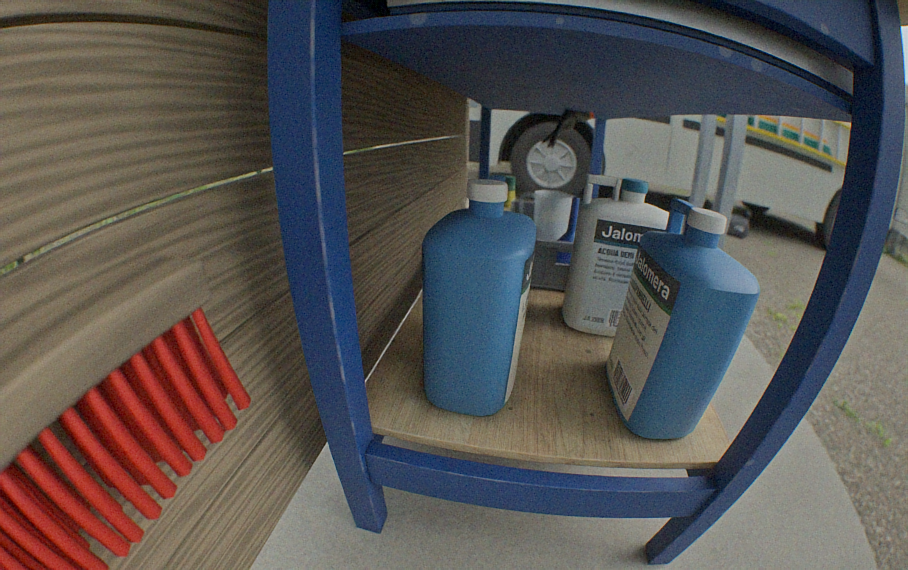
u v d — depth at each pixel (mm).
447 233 370
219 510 280
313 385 346
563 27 199
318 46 208
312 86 216
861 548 214
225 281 297
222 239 287
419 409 451
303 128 231
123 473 127
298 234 270
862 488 338
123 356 134
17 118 84
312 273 283
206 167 252
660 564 394
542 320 662
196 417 191
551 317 672
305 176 247
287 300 403
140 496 133
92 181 150
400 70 645
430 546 472
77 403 132
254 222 328
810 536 318
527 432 413
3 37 51
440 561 447
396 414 441
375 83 547
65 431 120
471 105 2592
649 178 2475
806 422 590
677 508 334
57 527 74
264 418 368
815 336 208
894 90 87
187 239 245
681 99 395
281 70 214
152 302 153
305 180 248
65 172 129
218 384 235
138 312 144
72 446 135
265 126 316
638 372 384
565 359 550
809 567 261
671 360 333
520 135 2842
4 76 64
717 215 326
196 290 186
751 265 1699
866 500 304
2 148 80
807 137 1849
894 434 404
